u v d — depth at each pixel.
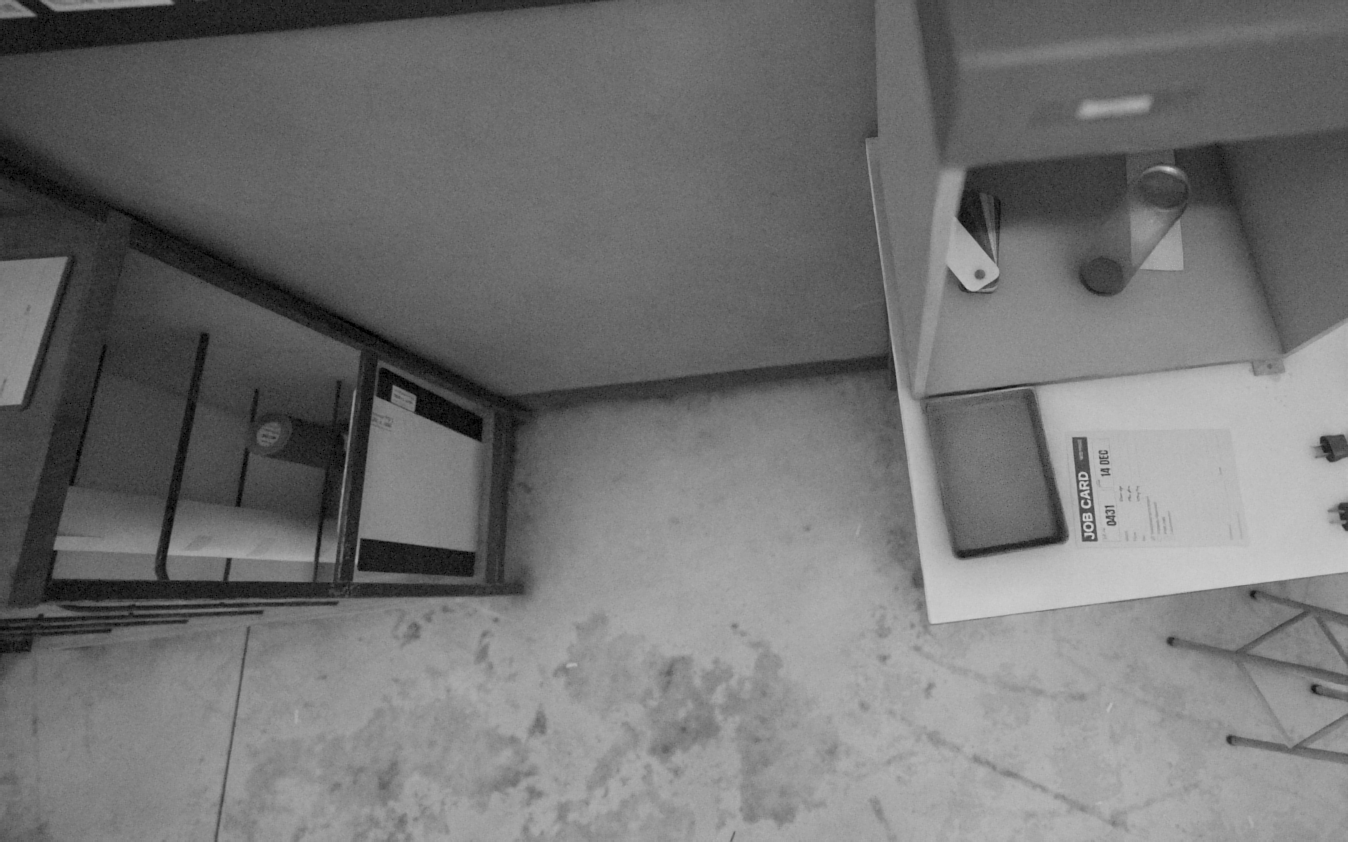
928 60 0.318
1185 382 0.716
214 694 1.459
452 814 1.390
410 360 1.235
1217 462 0.689
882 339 1.497
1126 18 0.260
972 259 0.723
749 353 1.482
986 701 1.455
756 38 0.661
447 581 1.423
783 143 0.817
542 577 1.533
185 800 1.398
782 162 0.852
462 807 1.394
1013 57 0.256
